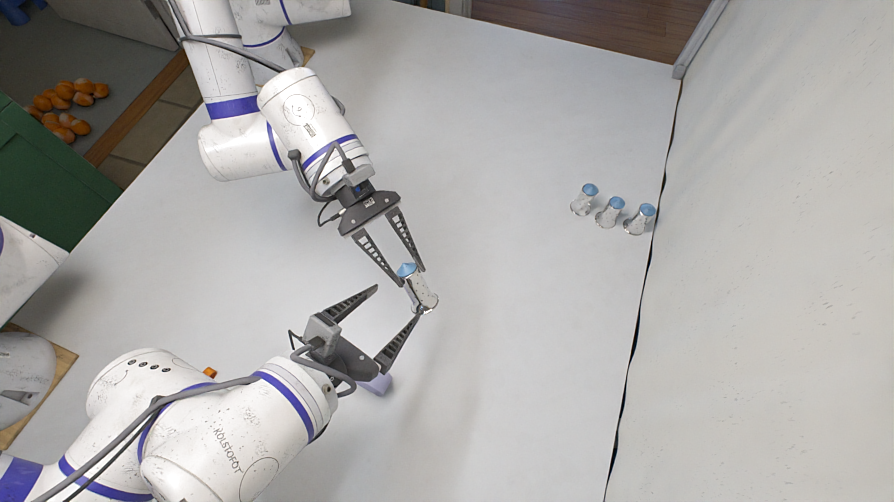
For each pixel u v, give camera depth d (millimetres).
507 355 852
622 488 680
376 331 881
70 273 961
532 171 1064
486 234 983
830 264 410
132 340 885
